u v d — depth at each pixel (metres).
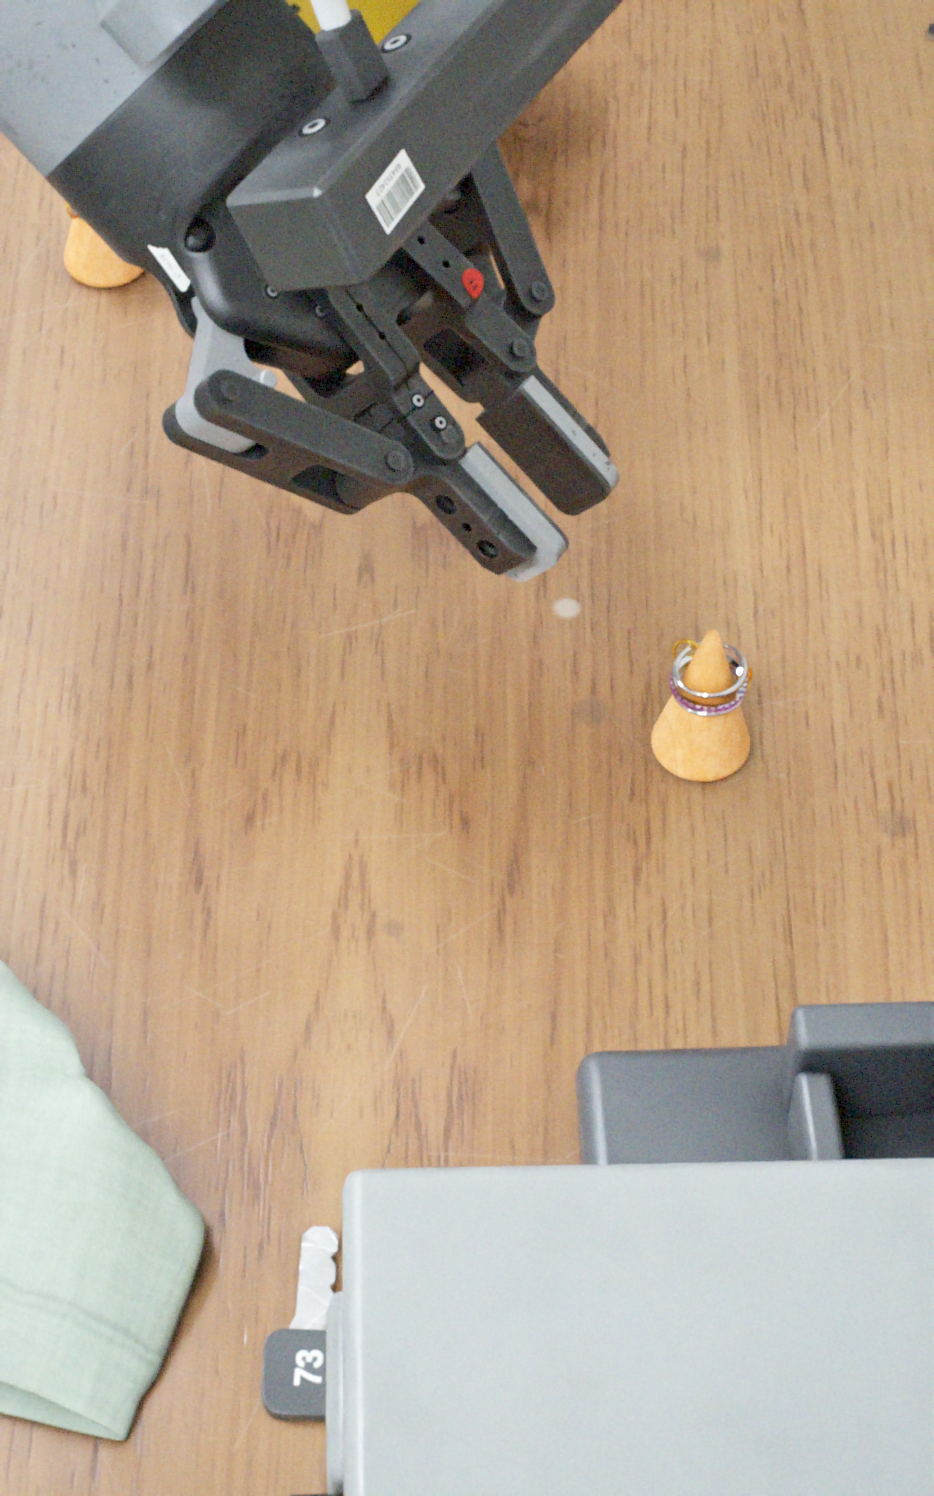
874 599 0.855
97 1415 0.676
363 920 0.776
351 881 0.785
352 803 0.802
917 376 0.917
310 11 0.944
